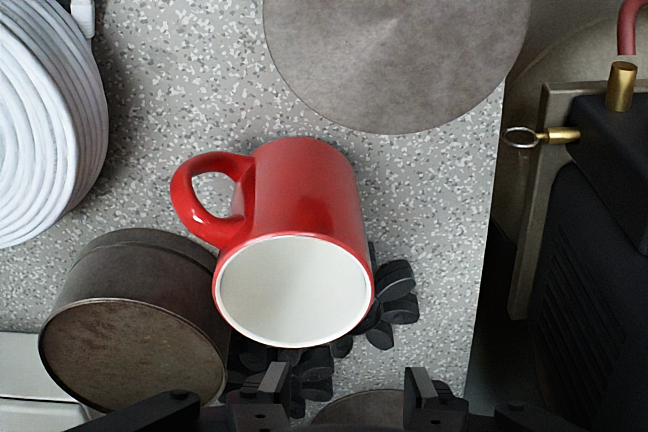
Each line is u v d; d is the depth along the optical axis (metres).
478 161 0.367
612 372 0.381
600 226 0.429
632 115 0.455
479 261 0.402
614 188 0.418
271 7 0.245
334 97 0.265
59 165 0.283
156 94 0.331
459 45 0.259
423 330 0.426
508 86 0.609
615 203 0.416
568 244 0.464
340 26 0.251
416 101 0.269
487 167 0.370
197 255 0.367
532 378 0.651
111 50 0.318
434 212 0.381
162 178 0.354
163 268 0.340
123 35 0.315
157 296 0.319
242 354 0.388
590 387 0.413
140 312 0.315
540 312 0.527
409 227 0.384
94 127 0.296
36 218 0.296
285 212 0.274
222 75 0.329
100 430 0.115
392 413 0.431
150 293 0.318
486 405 0.619
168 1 0.309
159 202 0.361
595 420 0.403
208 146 0.347
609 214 0.434
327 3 0.247
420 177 0.368
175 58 0.323
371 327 0.385
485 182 0.374
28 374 0.364
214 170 0.319
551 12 0.640
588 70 0.557
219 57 0.325
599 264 0.413
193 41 0.320
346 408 0.441
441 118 0.274
